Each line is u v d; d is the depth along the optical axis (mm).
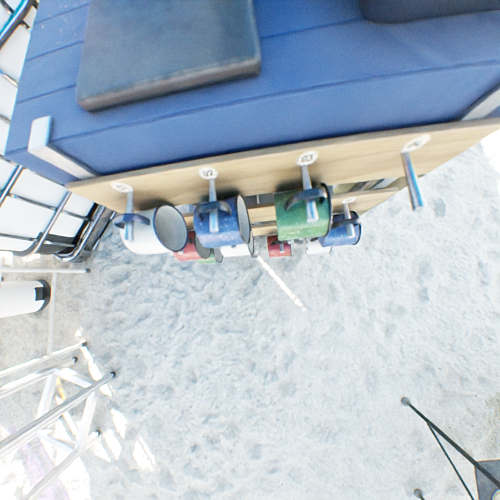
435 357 852
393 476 799
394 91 139
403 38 131
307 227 230
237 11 137
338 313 946
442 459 781
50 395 974
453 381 825
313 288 983
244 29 133
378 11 127
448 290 889
